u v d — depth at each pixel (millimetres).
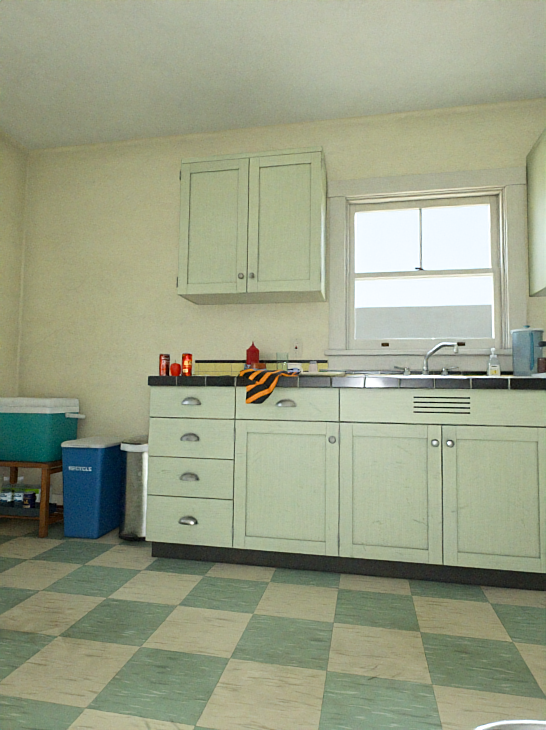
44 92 2650
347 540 2097
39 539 2607
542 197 2404
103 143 3181
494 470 2005
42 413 2720
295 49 2293
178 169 3074
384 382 2089
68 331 3155
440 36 2198
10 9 2076
